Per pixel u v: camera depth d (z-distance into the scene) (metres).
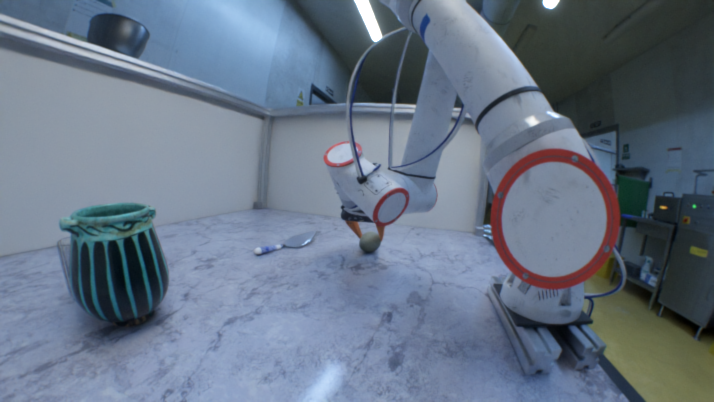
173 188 0.737
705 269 0.650
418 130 0.447
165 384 0.144
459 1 0.227
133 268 0.190
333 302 0.394
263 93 2.187
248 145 1.158
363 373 0.229
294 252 0.633
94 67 0.339
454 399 0.184
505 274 0.543
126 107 0.482
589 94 2.867
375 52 3.712
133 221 0.202
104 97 0.398
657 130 1.468
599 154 6.030
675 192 1.251
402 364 0.247
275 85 2.353
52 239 0.291
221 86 1.624
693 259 0.768
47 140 0.262
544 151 0.157
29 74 0.183
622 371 0.667
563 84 3.219
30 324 0.106
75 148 0.343
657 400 0.405
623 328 1.024
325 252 0.662
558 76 3.020
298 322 0.320
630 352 0.774
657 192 1.523
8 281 0.132
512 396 0.172
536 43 2.374
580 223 0.135
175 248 0.512
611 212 0.115
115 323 0.182
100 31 0.476
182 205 0.788
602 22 1.407
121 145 0.494
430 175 0.467
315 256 0.621
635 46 1.433
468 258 0.677
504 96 0.190
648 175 1.676
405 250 0.737
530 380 0.189
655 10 0.860
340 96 4.269
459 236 0.970
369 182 0.414
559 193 0.149
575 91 3.283
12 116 0.170
